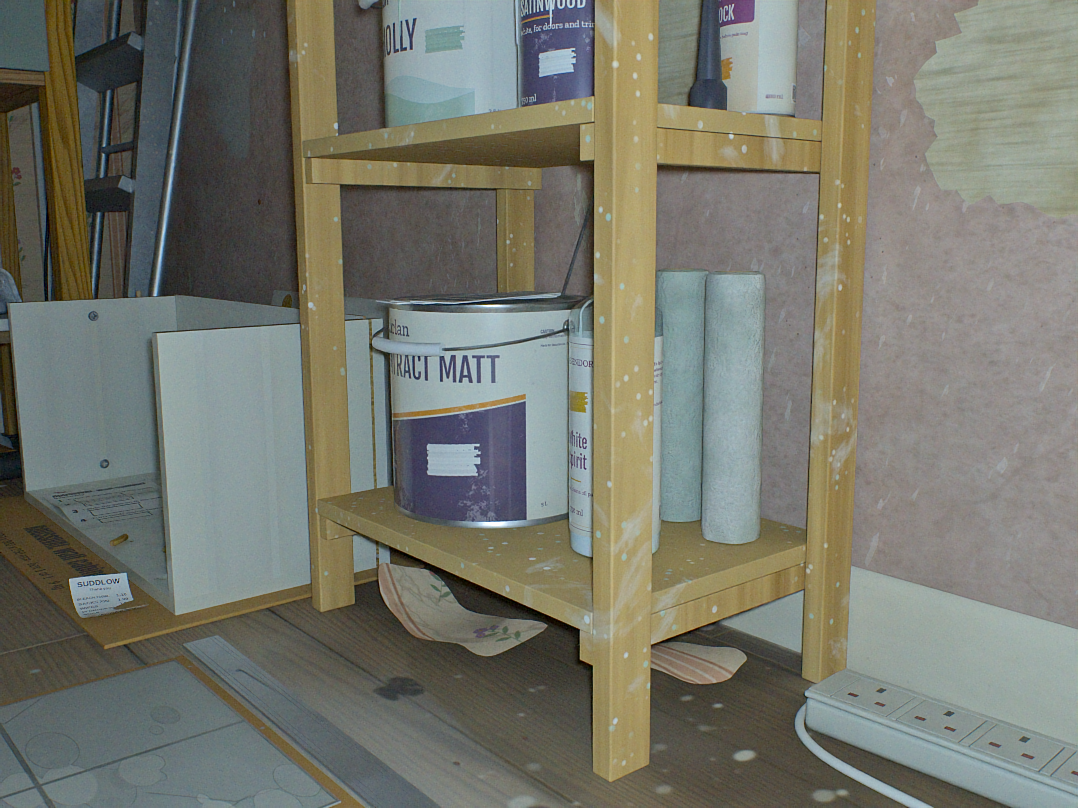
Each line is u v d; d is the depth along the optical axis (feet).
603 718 2.367
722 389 2.796
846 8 2.590
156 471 5.235
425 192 4.411
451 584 3.722
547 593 2.490
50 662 3.064
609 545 2.288
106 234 6.918
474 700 2.801
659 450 2.729
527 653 3.107
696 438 3.042
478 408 2.983
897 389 2.768
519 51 2.612
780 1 2.593
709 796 2.316
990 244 2.529
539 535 2.966
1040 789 2.201
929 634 2.761
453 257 4.302
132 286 5.478
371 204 4.765
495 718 2.696
